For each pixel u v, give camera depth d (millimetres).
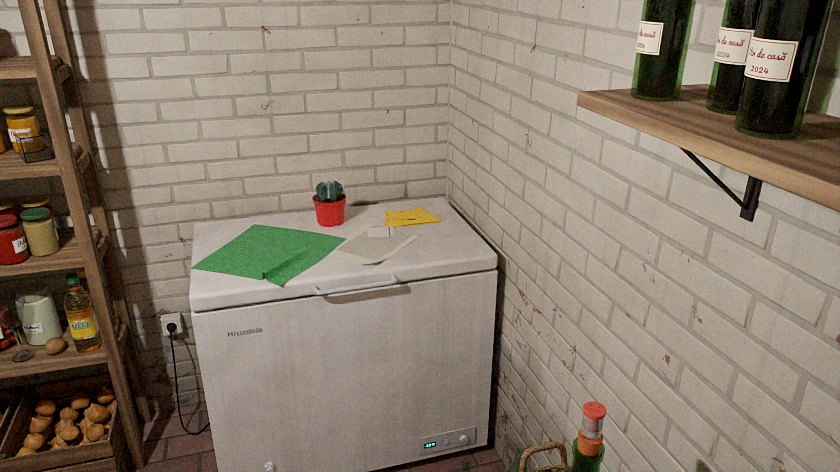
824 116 858
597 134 1443
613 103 929
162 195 2207
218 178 2242
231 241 2056
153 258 2286
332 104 2258
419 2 2210
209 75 2098
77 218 1854
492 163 2055
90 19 1928
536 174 1759
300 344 1899
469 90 2178
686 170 1170
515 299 2004
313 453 2083
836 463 930
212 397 1880
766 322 1025
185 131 2144
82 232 1874
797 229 946
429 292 1965
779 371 1013
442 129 2427
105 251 2094
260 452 2015
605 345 1514
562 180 1621
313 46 2159
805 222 934
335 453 2111
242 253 1973
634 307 1377
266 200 2329
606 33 1359
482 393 2204
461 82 2244
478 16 2023
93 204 2095
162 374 2484
